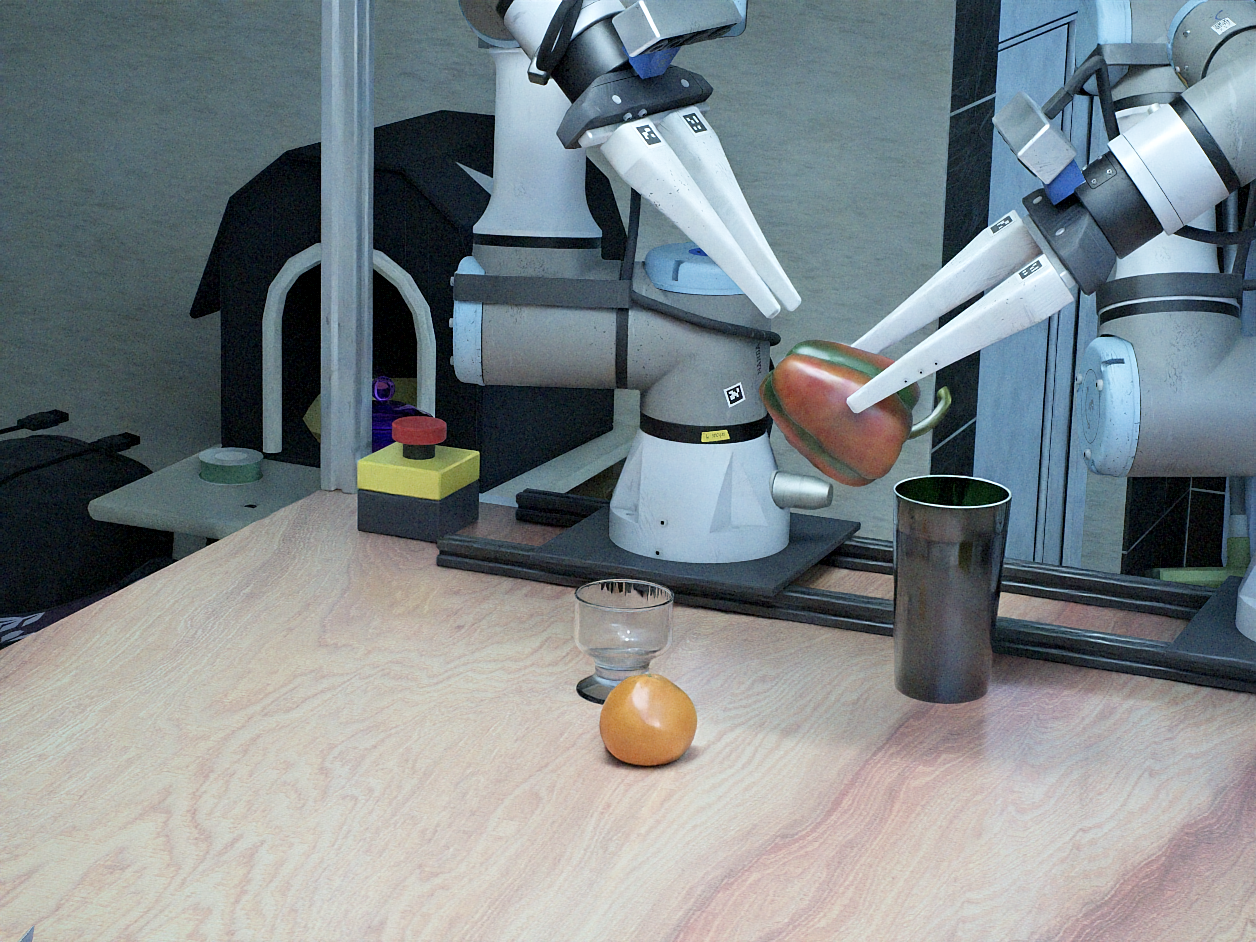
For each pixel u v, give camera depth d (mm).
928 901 1708
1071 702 2023
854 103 3683
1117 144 1789
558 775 1874
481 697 2001
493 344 2186
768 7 3696
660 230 3817
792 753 1920
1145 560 4895
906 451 3760
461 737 1931
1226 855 1783
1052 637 2093
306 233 3530
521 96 2181
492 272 2188
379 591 2205
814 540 2261
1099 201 1781
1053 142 1746
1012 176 4291
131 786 1838
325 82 2361
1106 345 2016
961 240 3758
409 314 3874
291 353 3744
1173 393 1997
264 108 3992
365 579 2231
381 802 1824
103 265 4142
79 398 4206
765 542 2216
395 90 3913
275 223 3545
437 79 3887
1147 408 1995
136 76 4054
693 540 2197
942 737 1954
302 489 3510
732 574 2178
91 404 4201
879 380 1791
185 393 4139
